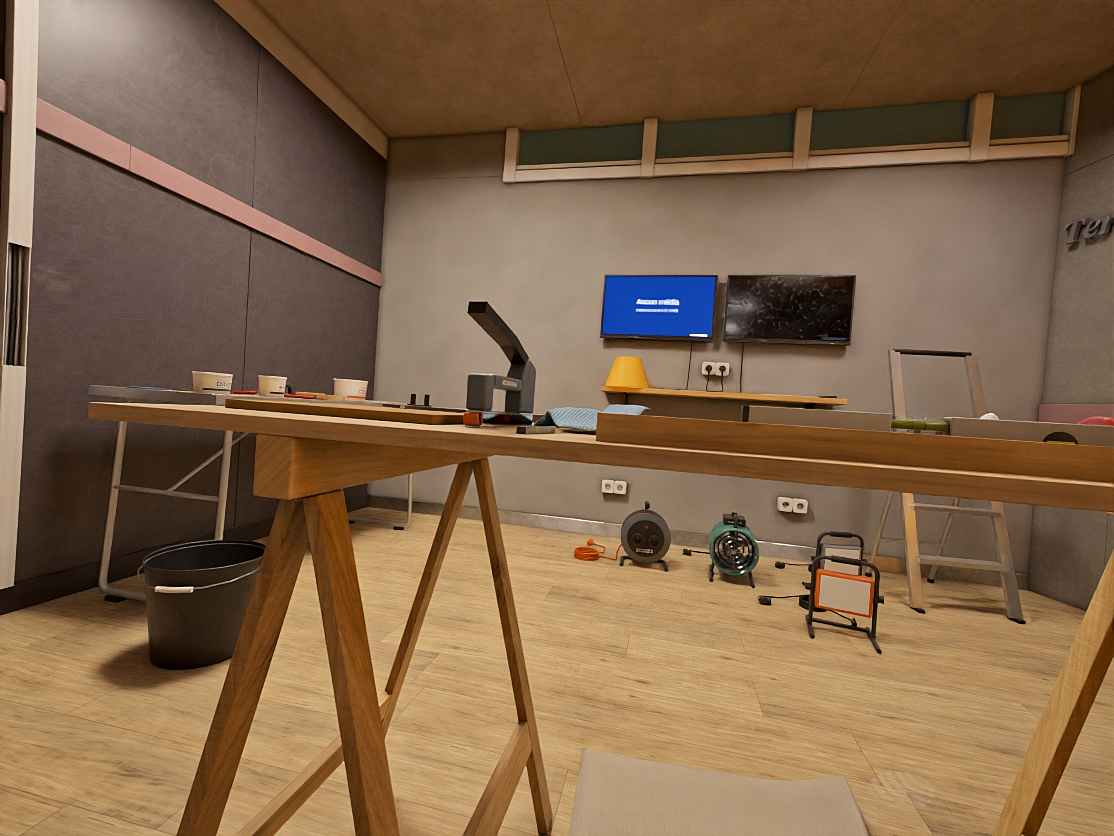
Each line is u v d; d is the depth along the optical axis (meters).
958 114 2.908
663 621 2.004
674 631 1.917
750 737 1.309
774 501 3.101
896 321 2.950
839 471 0.382
